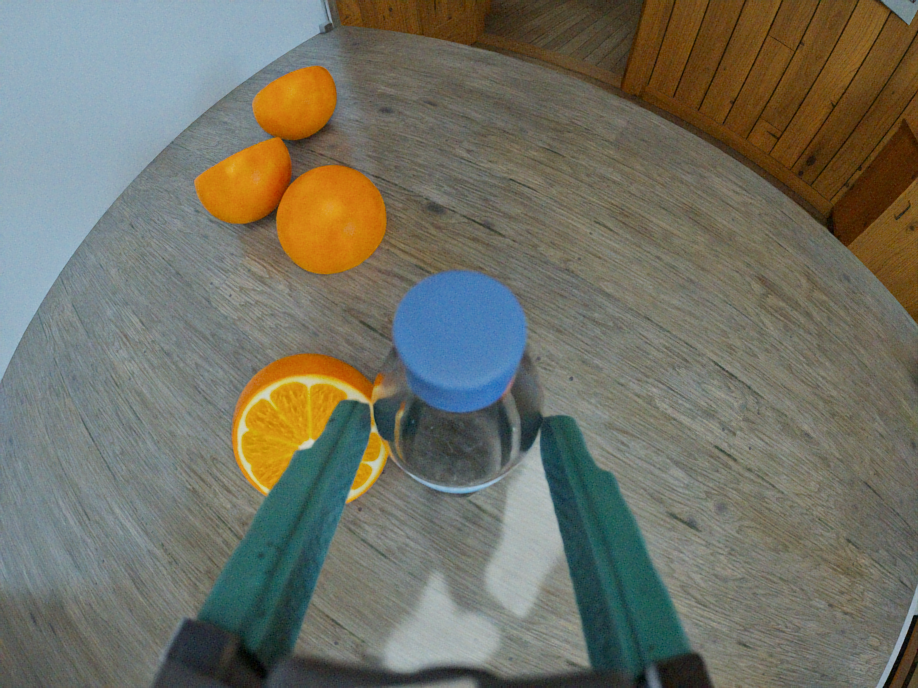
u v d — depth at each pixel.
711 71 1.205
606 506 0.089
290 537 0.073
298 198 0.281
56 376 0.304
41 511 0.245
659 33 1.204
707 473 0.259
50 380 0.303
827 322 0.302
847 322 0.301
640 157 0.379
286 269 0.334
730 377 0.286
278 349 0.307
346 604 0.235
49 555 0.227
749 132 1.326
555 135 0.390
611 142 0.387
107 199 0.389
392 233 0.343
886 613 0.172
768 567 0.224
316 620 0.230
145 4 0.247
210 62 0.405
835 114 0.908
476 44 1.766
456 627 0.229
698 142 0.395
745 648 0.199
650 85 1.478
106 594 0.221
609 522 0.083
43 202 0.288
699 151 0.388
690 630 0.214
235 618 0.051
